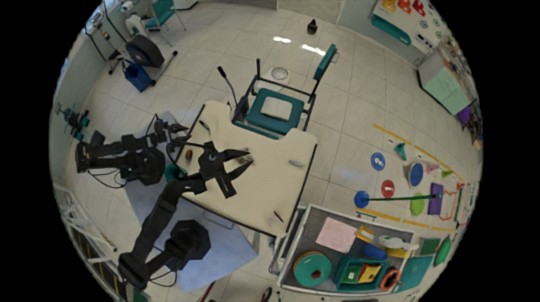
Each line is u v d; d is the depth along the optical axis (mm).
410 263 1350
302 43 2262
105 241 1303
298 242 776
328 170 1746
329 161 1773
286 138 780
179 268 624
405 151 1824
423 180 1711
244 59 2140
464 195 1585
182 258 522
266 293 1285
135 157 651
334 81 2073
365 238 764
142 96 1974
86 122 1532
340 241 774
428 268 1266
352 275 659
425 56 1833
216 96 1968
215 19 2434
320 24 2439
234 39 2262
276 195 709
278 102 1371
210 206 688
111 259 1254
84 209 1457
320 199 1660
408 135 1890
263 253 1499
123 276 249
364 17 1989
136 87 1861
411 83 2175
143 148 598
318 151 1802
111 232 1433
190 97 1963
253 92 1485
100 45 1699
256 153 758
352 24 2235
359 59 2227
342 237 780
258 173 733
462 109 1706
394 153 1813
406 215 1587
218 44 2230
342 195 1672
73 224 875
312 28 2190
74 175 1588
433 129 1943
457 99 1605
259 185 719
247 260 671
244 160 747
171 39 2301
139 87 1892
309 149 768
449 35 905
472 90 1227
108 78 2109
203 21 2425
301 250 764
